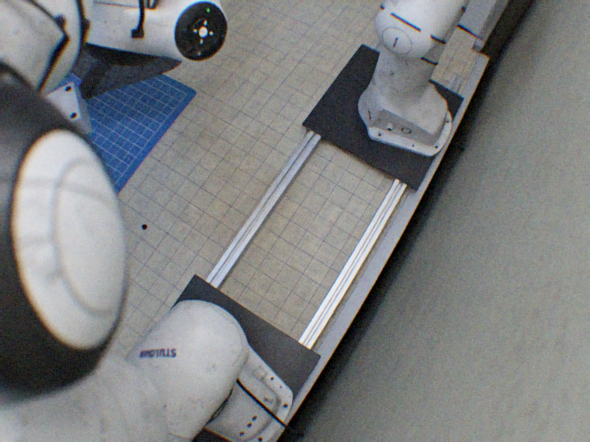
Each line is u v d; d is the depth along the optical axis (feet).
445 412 0.773
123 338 2.472
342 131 2.829
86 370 0.353
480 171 1.845
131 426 0.683
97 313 0.349
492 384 0.661
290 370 2.311
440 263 1.643
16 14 0.477
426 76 2.267
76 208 0.326
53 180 0.309
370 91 2.651
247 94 3.072
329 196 2.796
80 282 0.320
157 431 0.803
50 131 0.332
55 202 0.303
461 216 1.743
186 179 2.837
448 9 1.611
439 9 1.601
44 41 0.571
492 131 2.052
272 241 2.691
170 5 1.280
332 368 2.871
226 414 1.898
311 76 3.130
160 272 2.619
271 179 2.837
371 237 2.602
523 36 2.523
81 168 0.354
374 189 2.814
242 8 3.391
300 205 2.774
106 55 1.299
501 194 1.302
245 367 2.098
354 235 2.706
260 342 2.364
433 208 2.724
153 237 2.697
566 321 0.544
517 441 0.478
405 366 1.260
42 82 0.632
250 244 2.668
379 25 1.759
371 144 2.797
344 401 1.791
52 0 0.575
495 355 0.721
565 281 0.612
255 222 2.648
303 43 3.246
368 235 2.604
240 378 1.980
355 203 2.780
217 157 2.893
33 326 0.270
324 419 1.947
